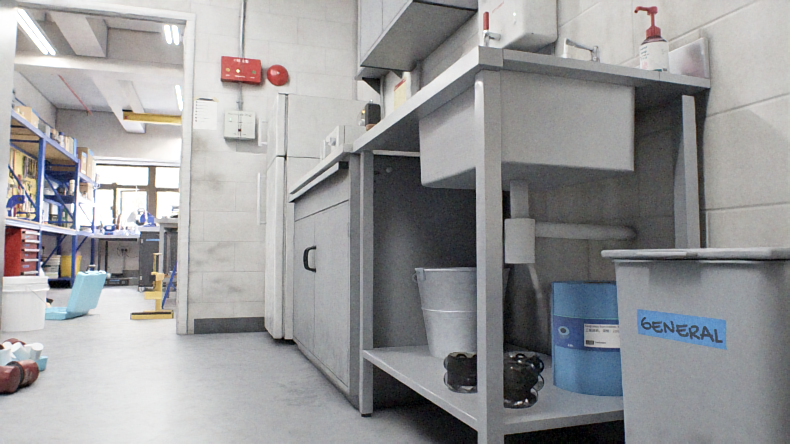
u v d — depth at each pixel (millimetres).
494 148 1002
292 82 3880
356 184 1859
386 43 2543
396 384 1860
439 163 1270
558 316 1245
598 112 1118
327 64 3969
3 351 2215
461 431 1595
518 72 1061
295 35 3907
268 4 3858
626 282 914
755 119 1058
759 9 1051
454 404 1104
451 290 1548
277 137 3193
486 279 981
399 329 1876
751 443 696
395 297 1878
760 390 688
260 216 3753
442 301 1563
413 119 1382
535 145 1068
